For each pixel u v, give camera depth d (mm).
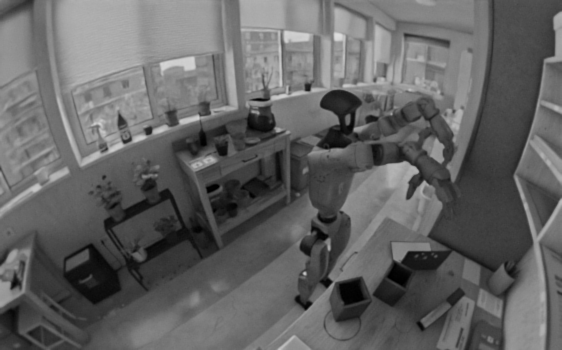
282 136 1701
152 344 934
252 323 1151
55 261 943
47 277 878
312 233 908
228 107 1846
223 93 1829
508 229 392
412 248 605
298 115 2425
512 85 274
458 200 369
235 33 1459
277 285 1403
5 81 390
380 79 4298
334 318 453
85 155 1129
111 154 1153
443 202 357
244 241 1776
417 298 459
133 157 1299
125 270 1423
